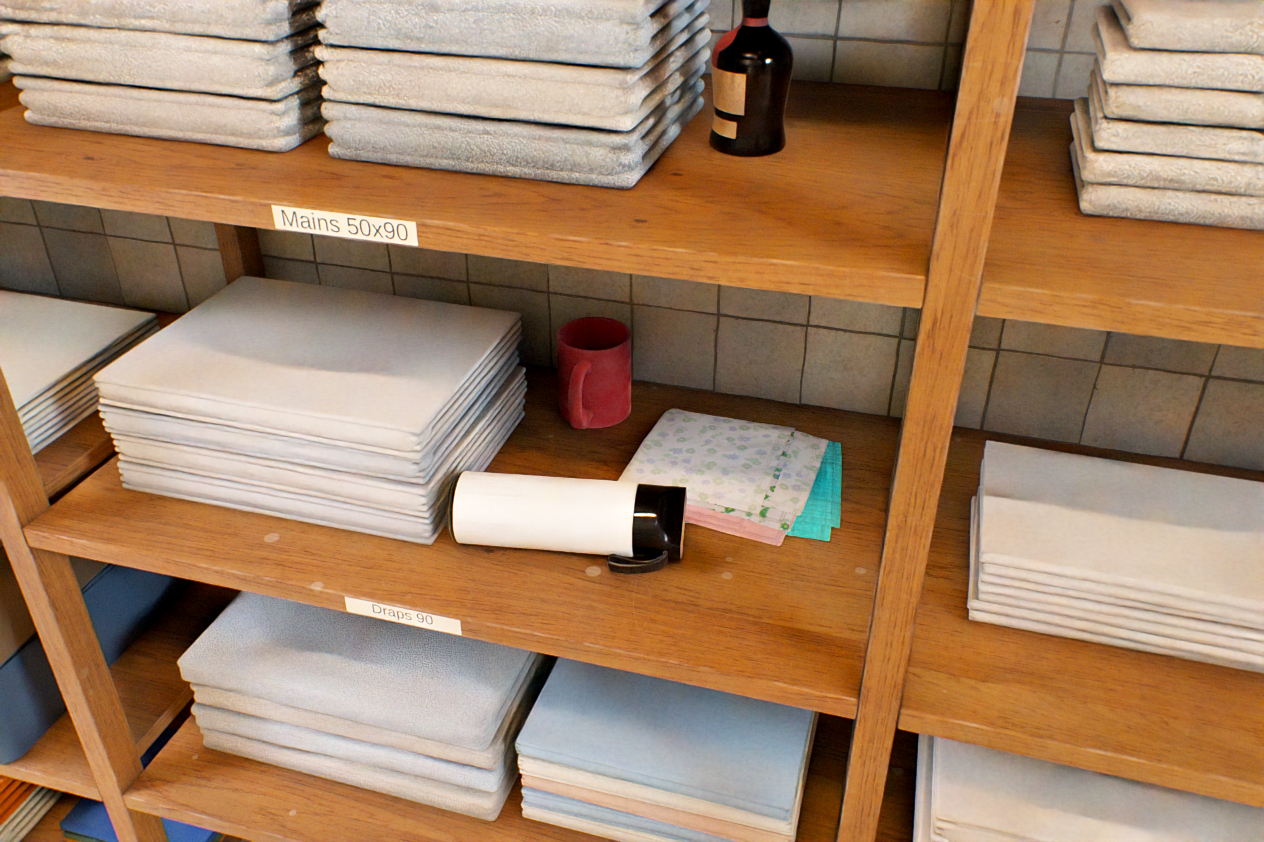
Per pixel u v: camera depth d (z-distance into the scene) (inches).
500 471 43.70
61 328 48.90
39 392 44.20
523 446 45.29
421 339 42.68
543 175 31.00
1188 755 31.51
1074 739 31.98
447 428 39.68
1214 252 26.90
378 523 39.55
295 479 39.68
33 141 34.03
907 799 48.33
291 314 44.45
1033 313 25.36
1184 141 27.42
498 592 37.41
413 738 46.11
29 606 42.86
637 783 44.40
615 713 46.32
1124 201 28.50
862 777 34.88
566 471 43.72
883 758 34.18
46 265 56.57
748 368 48.06
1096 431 45.01
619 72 29.14
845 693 33.47
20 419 43.48
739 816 43.41
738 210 29.32
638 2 28.57
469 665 47.52
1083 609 34.75
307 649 48.27
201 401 39.10
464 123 30.91
